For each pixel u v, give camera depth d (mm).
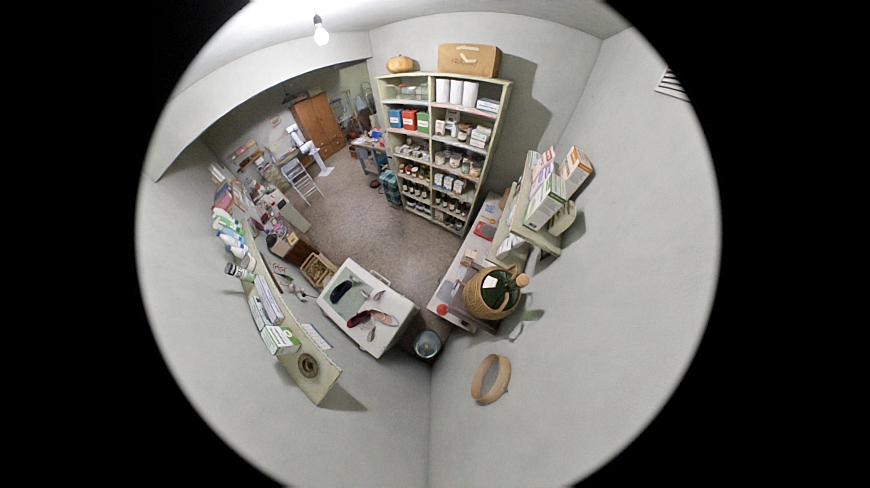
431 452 269
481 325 685
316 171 3637
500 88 838
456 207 2100
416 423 457
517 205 600
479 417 296
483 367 497
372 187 3020
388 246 2367
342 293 1173
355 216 2697
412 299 1952
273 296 505
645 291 109
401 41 759
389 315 1077
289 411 194
